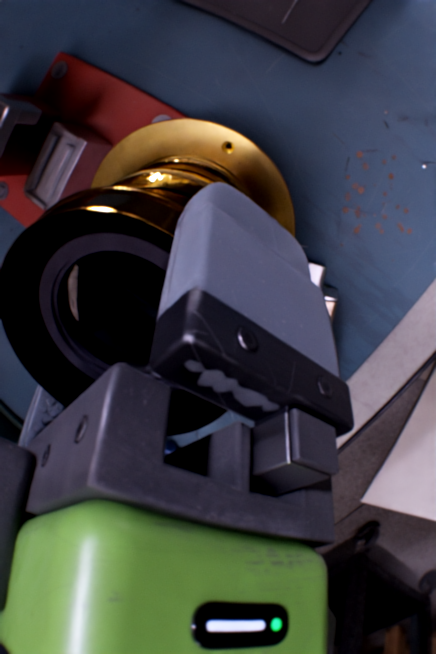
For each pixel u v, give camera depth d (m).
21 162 0.266
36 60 0.271
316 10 0.202
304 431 0.064
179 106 0.257
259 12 0.214
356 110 0.225
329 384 0.073
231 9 0.217
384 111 0.219
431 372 0.442
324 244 0.262
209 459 0.070
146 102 0.251
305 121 0.238
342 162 0.240
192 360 0.059
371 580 1.243
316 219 0.258
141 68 0.254
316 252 0.265
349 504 1.382
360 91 0.220
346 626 0.967
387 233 0.247
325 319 0.090
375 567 1.241
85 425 0.055
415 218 0.237
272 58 0.228
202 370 0.060
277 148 0.250
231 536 0.057
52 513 0.055
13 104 0.164
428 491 0.487
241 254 0.079
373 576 1.233
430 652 0.974
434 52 0.192
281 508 0.064
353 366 0.283
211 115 0.254
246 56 0.232
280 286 0.083
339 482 1.362
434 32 0.185
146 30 0.241
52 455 0.064
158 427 0.057
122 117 0.259
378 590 1.254
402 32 0.193
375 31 0.199
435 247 0.239
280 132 0.245
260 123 0.247
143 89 0.259
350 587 1.129
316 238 0.262
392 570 1.441
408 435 0.471
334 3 0.196
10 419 0.406
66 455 0.057
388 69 0.208
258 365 0.062
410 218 0.238
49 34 0.260
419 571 1.405
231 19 0.206
